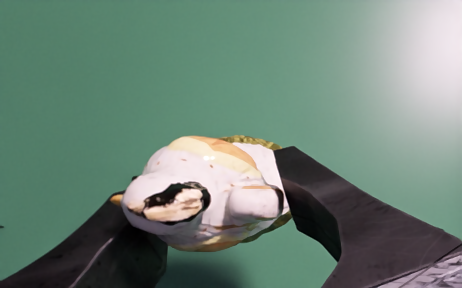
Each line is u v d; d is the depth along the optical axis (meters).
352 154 0.254
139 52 0.227
